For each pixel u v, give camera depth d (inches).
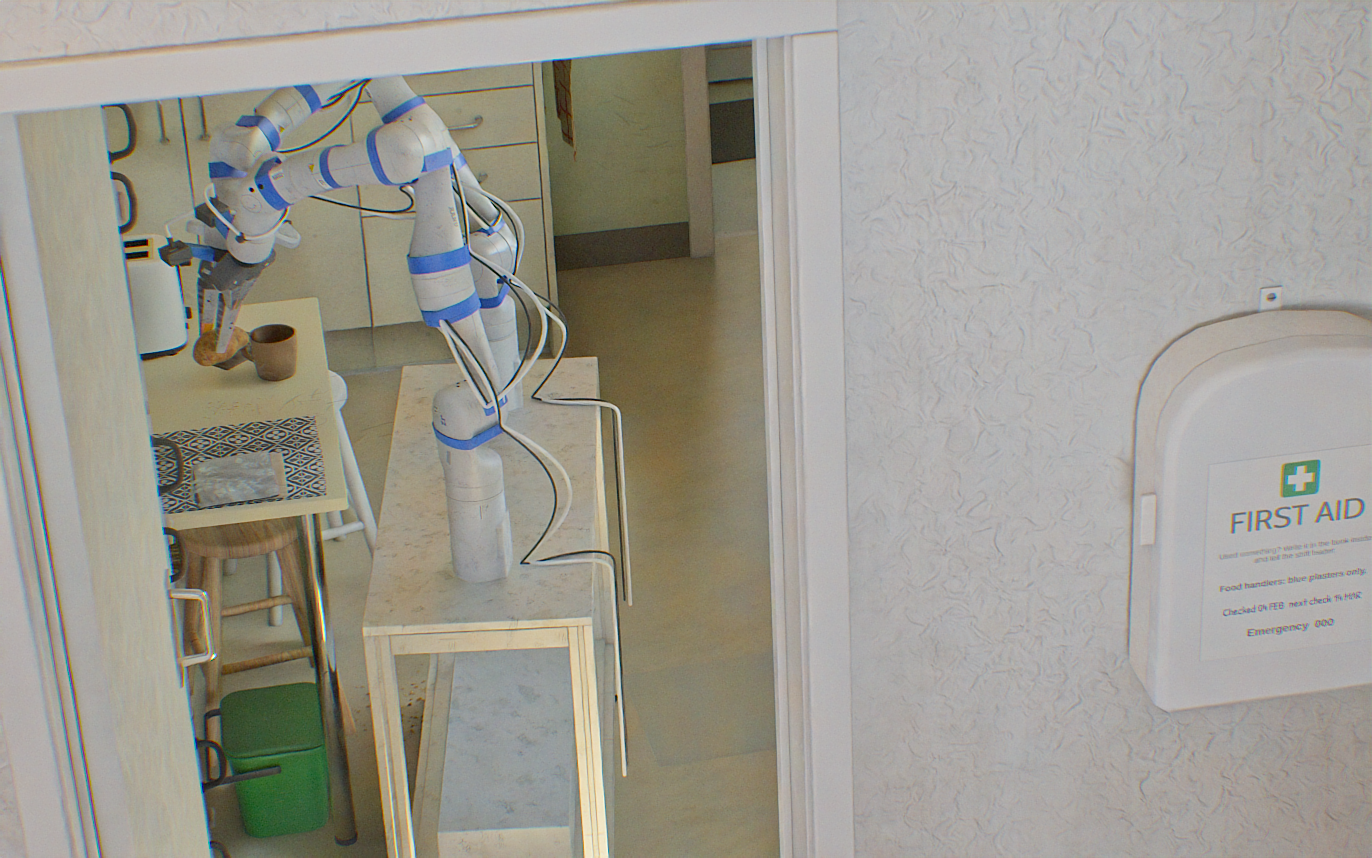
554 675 205.36
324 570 194.86
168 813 143.26
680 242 293.88
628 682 222.50
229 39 105.13
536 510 187.63
